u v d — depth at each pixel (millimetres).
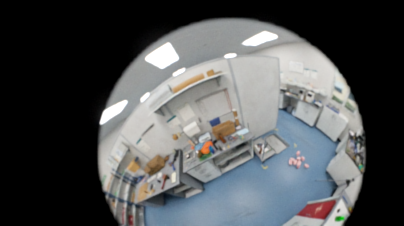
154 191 935
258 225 989
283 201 1119
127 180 1435
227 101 1207
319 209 483
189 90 846
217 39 795
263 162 1671
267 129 2150
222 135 1304
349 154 409
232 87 1053
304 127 1978
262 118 1781
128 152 773
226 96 1100
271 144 1950
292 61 1229
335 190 667
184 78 692
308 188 1057
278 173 1473
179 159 1262
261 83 1127
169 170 1151
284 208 1035
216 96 1077
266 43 1097
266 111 1668
